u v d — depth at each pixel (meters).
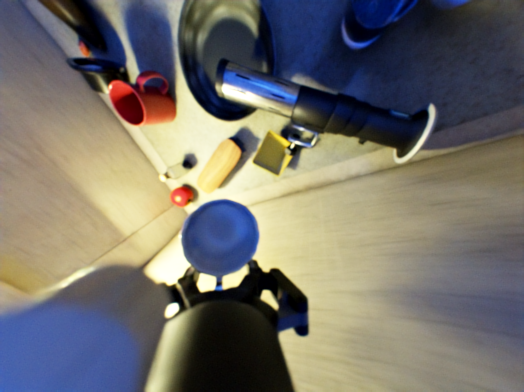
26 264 0.321
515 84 0.282
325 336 0.161
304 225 0.320
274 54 0.299
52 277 0.338
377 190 0.321
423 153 0.344
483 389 0.118
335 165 0.398
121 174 0.469
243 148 0.438
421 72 0.292
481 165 0.276
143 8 0.355
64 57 0.445
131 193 0.478
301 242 0.283
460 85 0.291
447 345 0.134
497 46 0.269
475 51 0.274
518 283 0.151
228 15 0.319
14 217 0.323
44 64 0.412
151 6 0.350
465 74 0.285
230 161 0.421
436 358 0.131
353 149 0.370
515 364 0.122
